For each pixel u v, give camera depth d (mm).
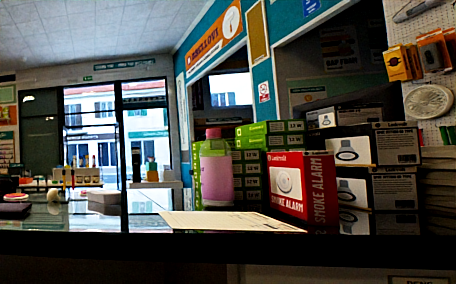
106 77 7374
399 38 1760
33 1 4509
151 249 407
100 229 479
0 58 7035
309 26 2539
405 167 450
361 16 2856
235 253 377
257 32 3334
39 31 5614
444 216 432
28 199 891
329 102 1164
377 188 460
